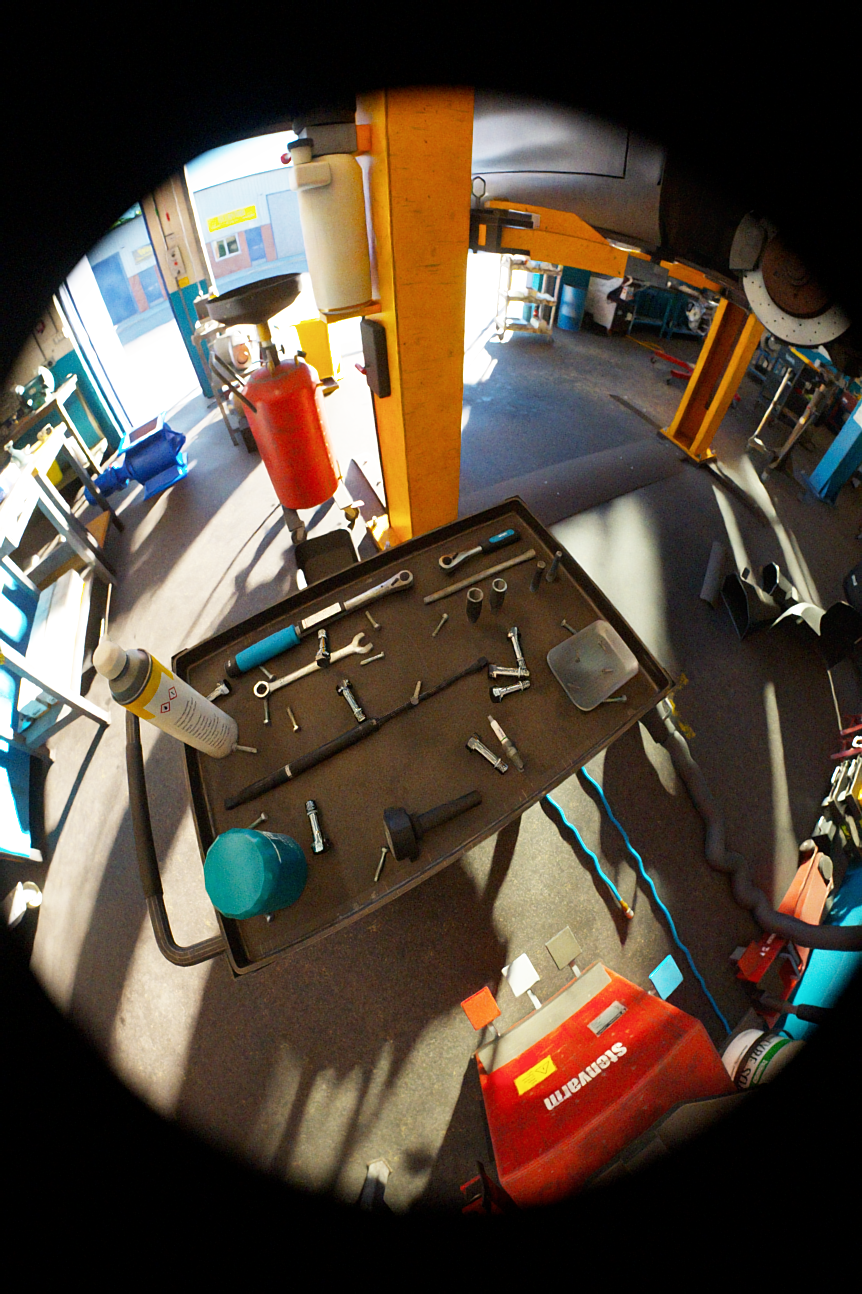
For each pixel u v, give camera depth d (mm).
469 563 649
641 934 955
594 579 1690
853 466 2027
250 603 1591
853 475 2618
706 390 2091
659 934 948
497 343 3442
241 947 341
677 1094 341
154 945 864
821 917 855
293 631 535
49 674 1020
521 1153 340
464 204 588
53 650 1078
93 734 1230
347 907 383
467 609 554
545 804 1186
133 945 845
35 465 983
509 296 3037
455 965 936
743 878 941
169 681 337
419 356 899
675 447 2391
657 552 1809
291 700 513
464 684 531
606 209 592
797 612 1332
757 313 486
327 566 1697
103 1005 690
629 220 567
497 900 1035
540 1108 439
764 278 406
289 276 1001
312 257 628
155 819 1092
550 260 681
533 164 637
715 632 1555
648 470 2184
